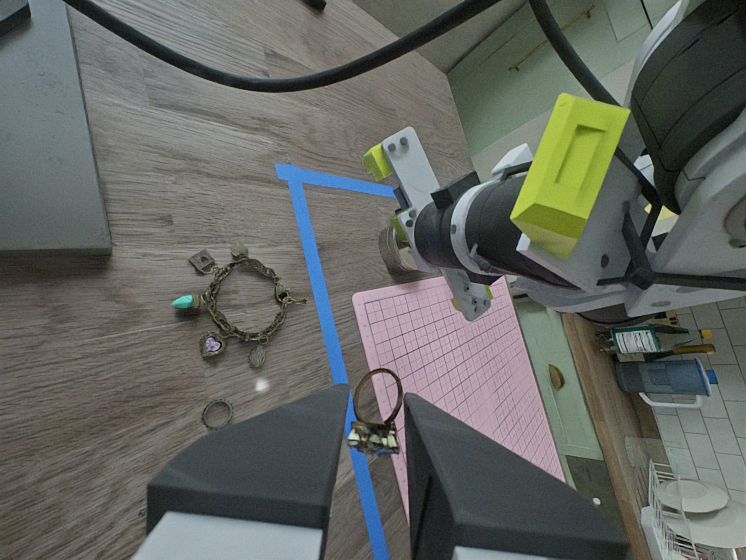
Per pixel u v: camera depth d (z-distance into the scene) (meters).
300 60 0.364
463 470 0.054
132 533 0.171
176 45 0.259
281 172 0.304
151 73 0.239
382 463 0.304
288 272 0.282
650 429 1.336
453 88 1.241
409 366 0.364
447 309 0.454
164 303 0.208
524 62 1.041
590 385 0.979
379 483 0.296
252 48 0.317
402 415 0.336
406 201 0.221
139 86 0.230
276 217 0.287
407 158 0.207
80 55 0.209
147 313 0.200
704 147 0.079
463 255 0.167
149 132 0.227
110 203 0.200
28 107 0.171
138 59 0.235
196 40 0.274
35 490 0.151
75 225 0.173
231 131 0.276
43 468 0.154
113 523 0.166
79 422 0.167
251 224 0.267
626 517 0.947
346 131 0.393
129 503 0.173
